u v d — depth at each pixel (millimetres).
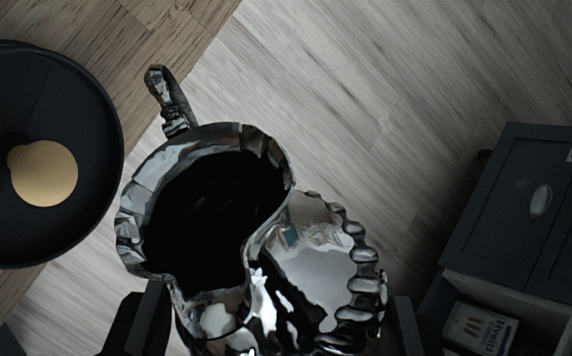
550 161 1657
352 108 1728
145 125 455
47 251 355
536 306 1420
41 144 298
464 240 1665
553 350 1642
